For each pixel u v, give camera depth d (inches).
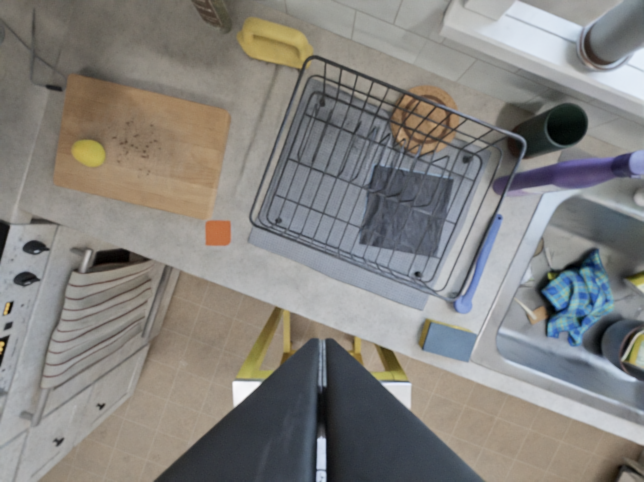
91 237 30.71
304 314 22.50
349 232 21.80
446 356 21.47
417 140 20.54
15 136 21.54
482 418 60.89
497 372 22.72
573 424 60.75
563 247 30.34
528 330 31.17
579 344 30.42
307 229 21.81
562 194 21.33
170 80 21.04
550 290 29.27
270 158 16.56
